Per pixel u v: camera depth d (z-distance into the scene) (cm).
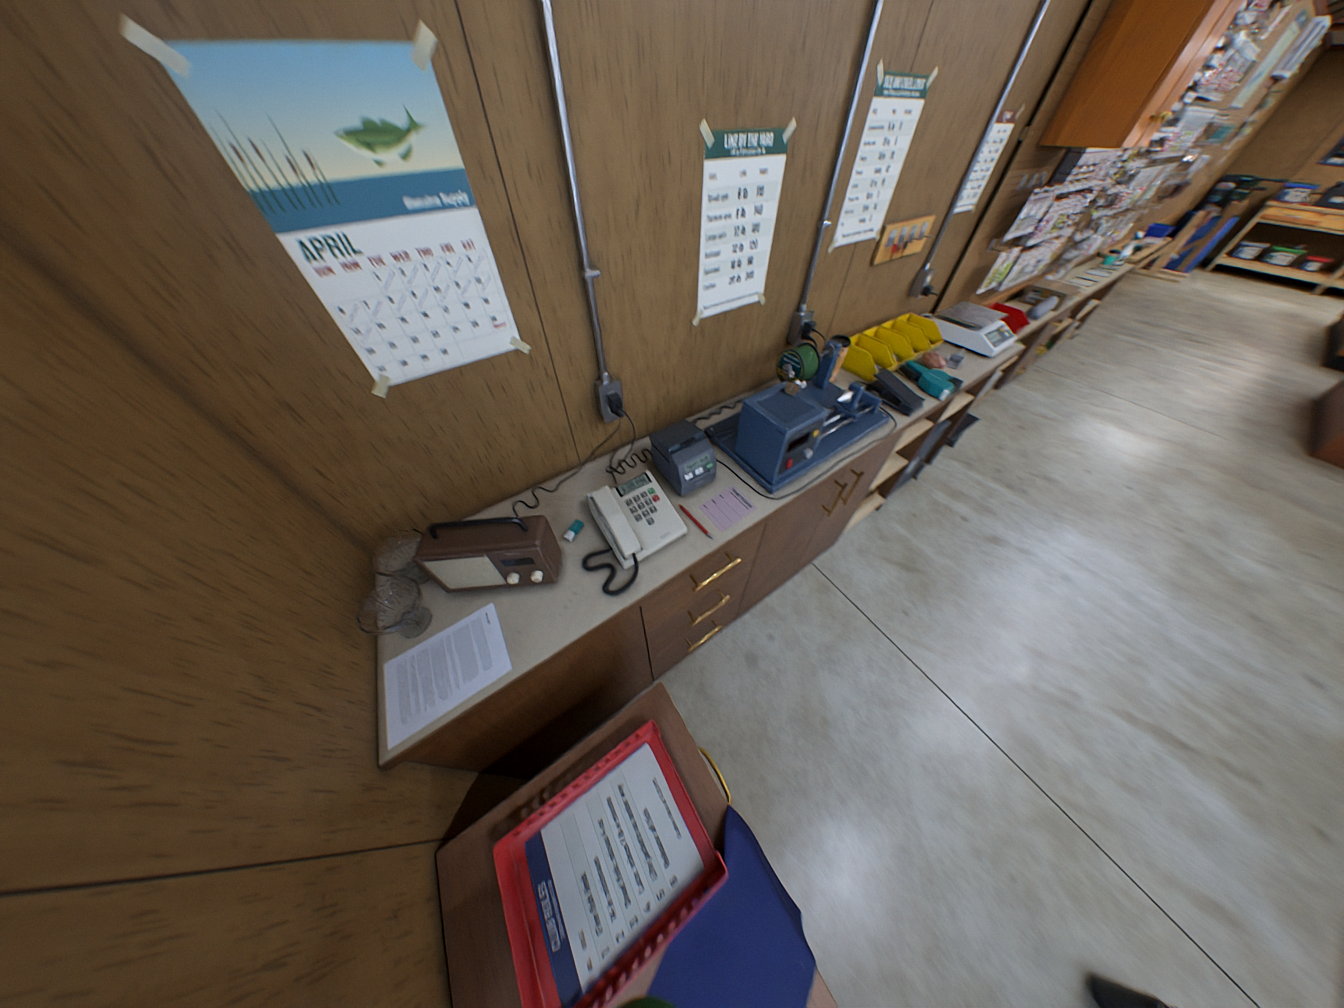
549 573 74.2
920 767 123.8
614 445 109.7
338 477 69.7
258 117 40.4
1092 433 250.2
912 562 181.2
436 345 65.9
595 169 63.7
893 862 107.8
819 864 108.1
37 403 32.6
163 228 41.1
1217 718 129.7
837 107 83.5
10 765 22.7
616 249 74.5
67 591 29.5
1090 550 183.0
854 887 104.5
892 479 188.4
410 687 64.8
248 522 52.5
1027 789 118.4
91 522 33.3
